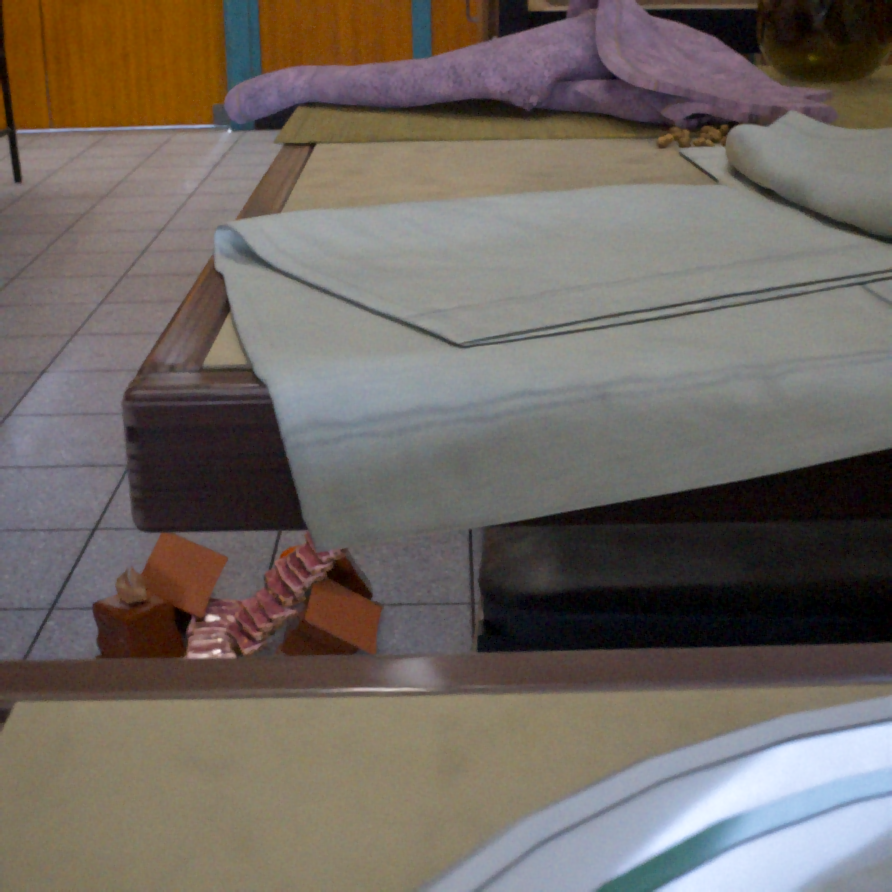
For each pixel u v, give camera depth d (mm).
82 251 4049
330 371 336
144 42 6031
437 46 5971
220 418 337
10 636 1935
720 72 719
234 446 339
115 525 2273
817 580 911
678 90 653
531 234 450
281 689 208
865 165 546
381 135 666
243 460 340
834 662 211
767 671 209
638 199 477
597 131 666
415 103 732
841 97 766
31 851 171
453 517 328
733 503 343
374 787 183
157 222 4386
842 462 339
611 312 368
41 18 6017
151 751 192
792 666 210
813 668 210
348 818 177
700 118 669
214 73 6069
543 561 944
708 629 900
